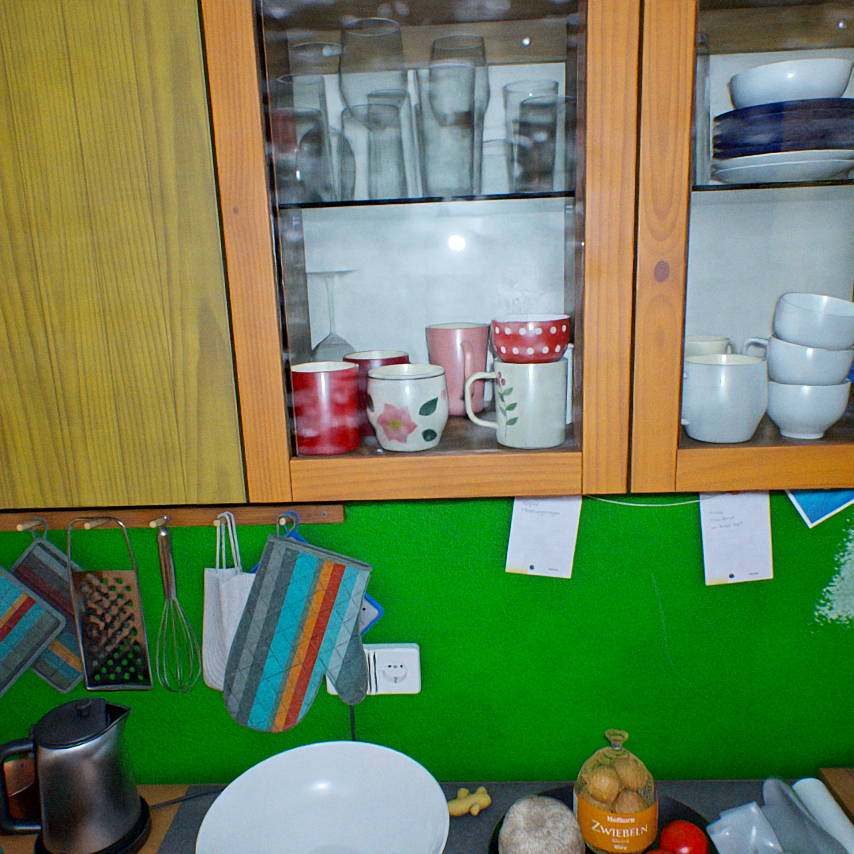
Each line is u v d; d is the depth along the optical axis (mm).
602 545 1138
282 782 1144
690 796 1185
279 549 1084
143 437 774
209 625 1163
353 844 1098
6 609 1137
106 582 1183
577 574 1150
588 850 1078
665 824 1115
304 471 775
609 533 1133
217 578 1121
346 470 773
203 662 1181
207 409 765
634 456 758
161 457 779
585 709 1204
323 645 1115
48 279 740
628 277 717
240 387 756
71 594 1132
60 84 697
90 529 1163
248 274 730
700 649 1172
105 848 1085
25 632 1145
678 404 744
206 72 697
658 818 1124
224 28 679
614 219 705
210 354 751
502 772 1237
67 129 706
